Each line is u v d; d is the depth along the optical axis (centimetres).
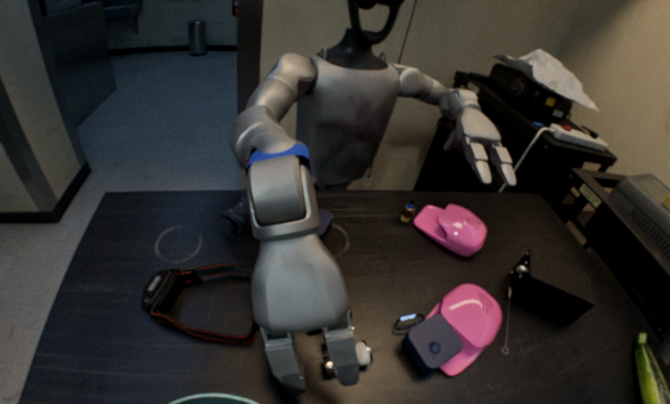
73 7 182.3
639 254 50.8
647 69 82.0
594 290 50.4
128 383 26.2
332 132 58.2
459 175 157.9
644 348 36.7
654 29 75.0
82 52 198.2
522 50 123.2
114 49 371.6
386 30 49.8
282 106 43.8
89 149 189.7
